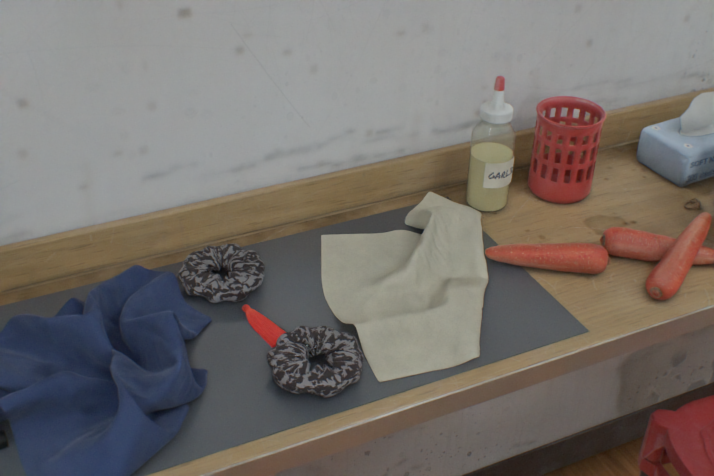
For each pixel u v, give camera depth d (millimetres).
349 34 1256
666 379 2031
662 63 1538
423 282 1226
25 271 1207
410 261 1219
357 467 1728
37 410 999
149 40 1140
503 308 1203
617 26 1455
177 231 1276
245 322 1169
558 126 1342
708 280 1264
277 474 1642
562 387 1879
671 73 1559
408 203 1403
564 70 1454
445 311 1142
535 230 1352
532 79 1435
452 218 1290
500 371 1109
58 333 1090
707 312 1220
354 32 1258
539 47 1409
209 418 1035
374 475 1761
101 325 1080
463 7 1313
